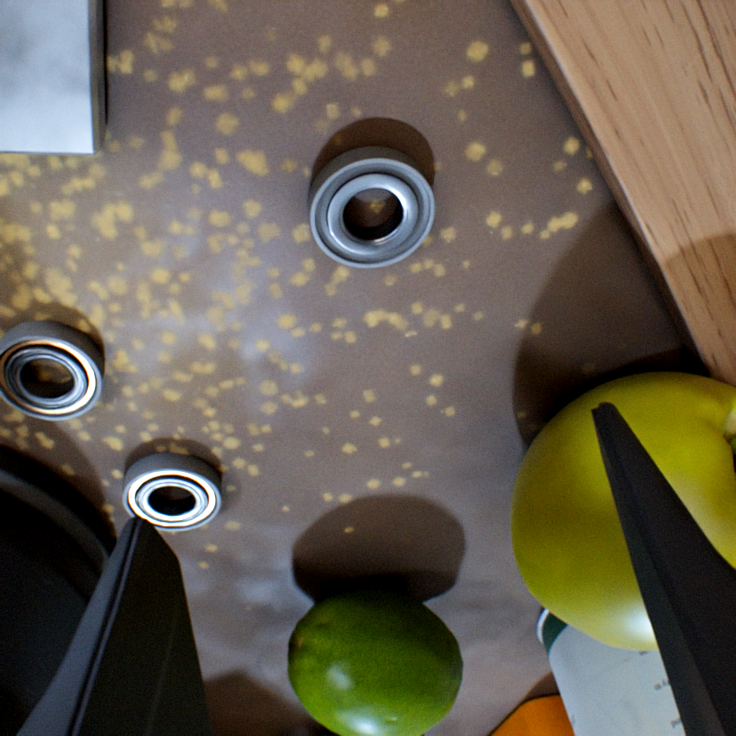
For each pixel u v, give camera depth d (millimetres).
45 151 160
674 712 231
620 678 252
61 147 160
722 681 60
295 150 183
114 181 179
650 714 235
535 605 301
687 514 78
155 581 103
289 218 192
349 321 210
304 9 167
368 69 175
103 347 202
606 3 157
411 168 182
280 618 277
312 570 264
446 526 262
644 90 168
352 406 226
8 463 210
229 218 189
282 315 206
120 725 83
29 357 191
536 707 344
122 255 189
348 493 245
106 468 224
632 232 207
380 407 228
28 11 145
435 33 174
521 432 244
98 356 199
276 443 229
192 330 204
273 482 237
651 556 75
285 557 258
